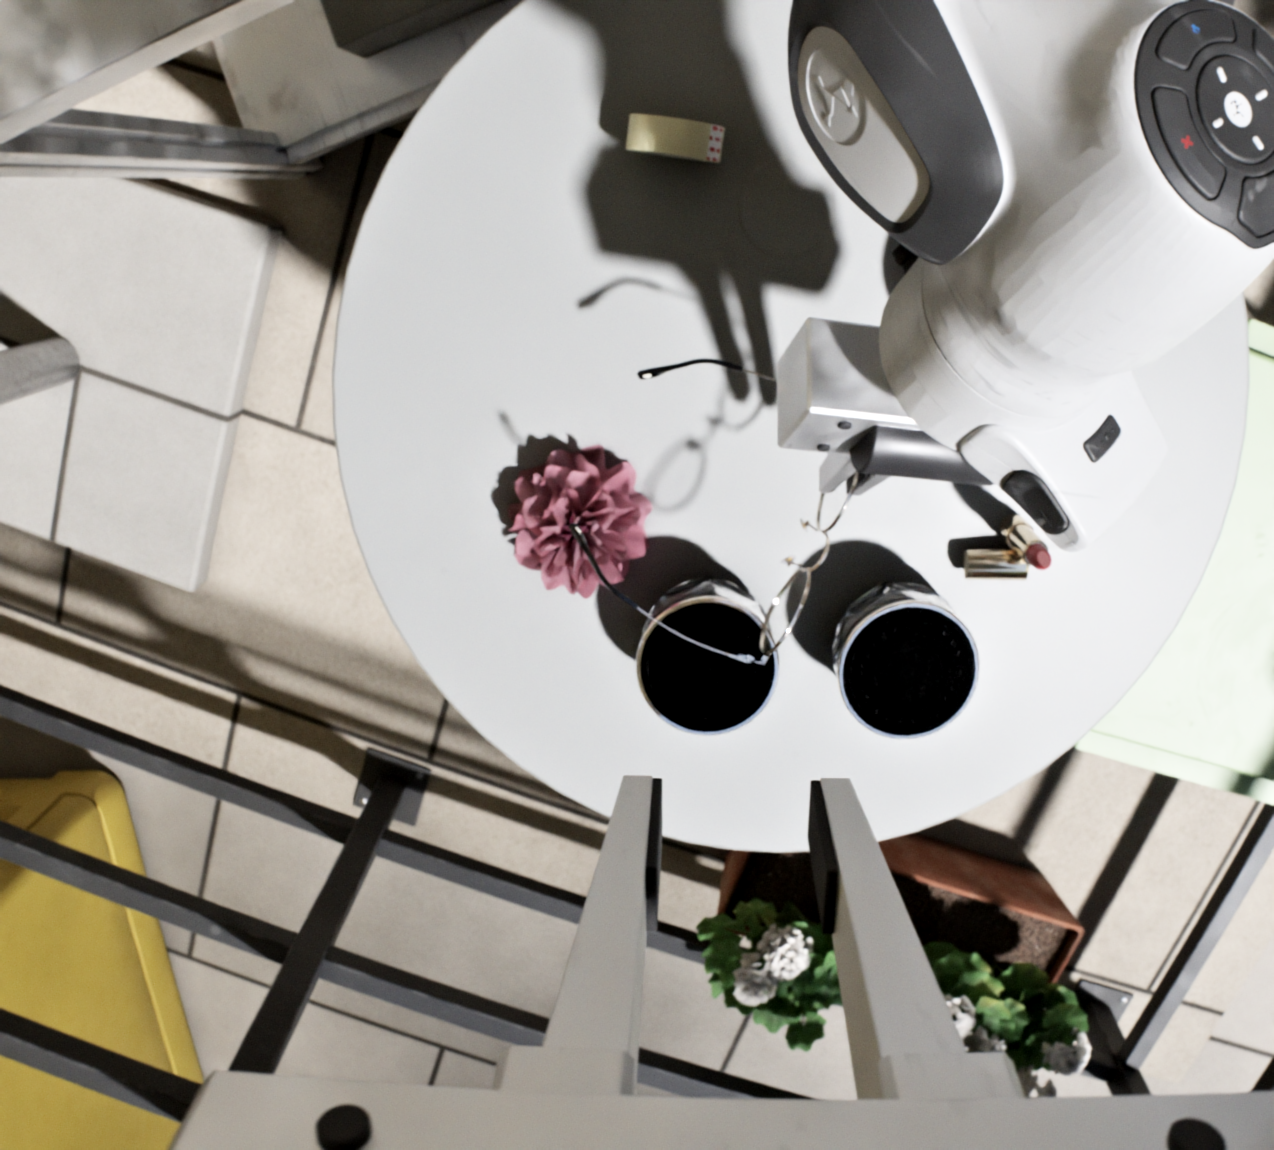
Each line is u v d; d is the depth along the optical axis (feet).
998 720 2.478
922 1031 0.483
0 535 5.105
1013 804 5.256
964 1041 4.470
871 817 2.570
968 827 5.305
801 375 1.590
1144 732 3.458
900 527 2.354
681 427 2.313
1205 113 0.950
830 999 4.558
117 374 4.650
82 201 4.427
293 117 3.996
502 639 2.480
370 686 5.237
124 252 4.486
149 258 4.489
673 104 2.117
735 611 2.236
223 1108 0.389
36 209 4.445
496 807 5.401
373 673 5.216
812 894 4.968
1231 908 4.806
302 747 5.360
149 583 5.138
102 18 1.993
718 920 4.698
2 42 2.013
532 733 2.547
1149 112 0.945
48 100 2.071
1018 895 4.997
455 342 2.283
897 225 1.220
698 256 2.205
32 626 5.245
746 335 2.248
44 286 4.545
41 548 5.114
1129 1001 5.561
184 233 4.451
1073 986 5.568
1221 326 2.185
